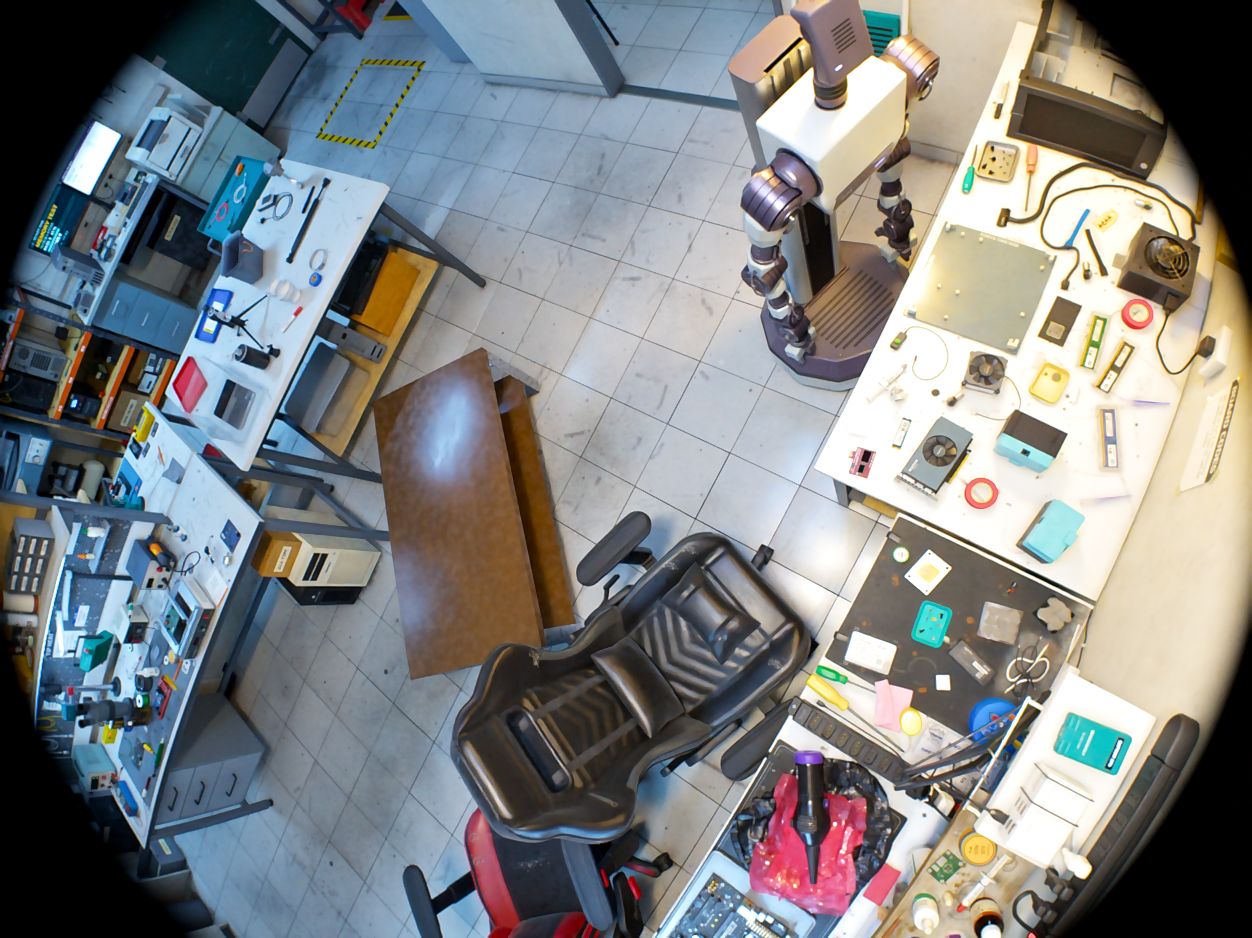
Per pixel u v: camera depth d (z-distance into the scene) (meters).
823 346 1.906
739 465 2.200
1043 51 1.301
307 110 3.989
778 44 1.031
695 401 2.320
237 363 2.310
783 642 1.606
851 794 1.174
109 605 2.241
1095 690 0.706
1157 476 1.054
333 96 3.878
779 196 1.071
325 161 3.718
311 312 2.160
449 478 2.182
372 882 2.505
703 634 1.631
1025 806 0.679
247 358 2.114
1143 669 0.775
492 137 3.086
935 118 1.916
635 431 2.401
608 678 1.583
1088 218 1.208
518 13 2.452
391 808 2.535
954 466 1.241
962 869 0.801
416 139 3.355
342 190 2.244
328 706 2.793
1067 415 1.167
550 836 1.175
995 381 1.205
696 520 2.226
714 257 2.407
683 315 2.413
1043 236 1.238
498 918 1.765
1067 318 1.195
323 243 2.220
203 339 2.465
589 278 2.639
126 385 3.851
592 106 2.842
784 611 1.647
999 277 1.267
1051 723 0.721
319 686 2.840
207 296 4.017
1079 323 1.185
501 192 2.969
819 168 1.037
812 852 1.135
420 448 2.268
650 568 1.765
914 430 1.292
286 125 4.072
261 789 2.895
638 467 2.364
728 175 2.454
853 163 1.094
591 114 2.833
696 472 2.262
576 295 2.650
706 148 2.525
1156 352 1.108
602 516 2.388
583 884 1.472
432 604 2.105
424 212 3.180
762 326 2.267
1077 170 1.232
